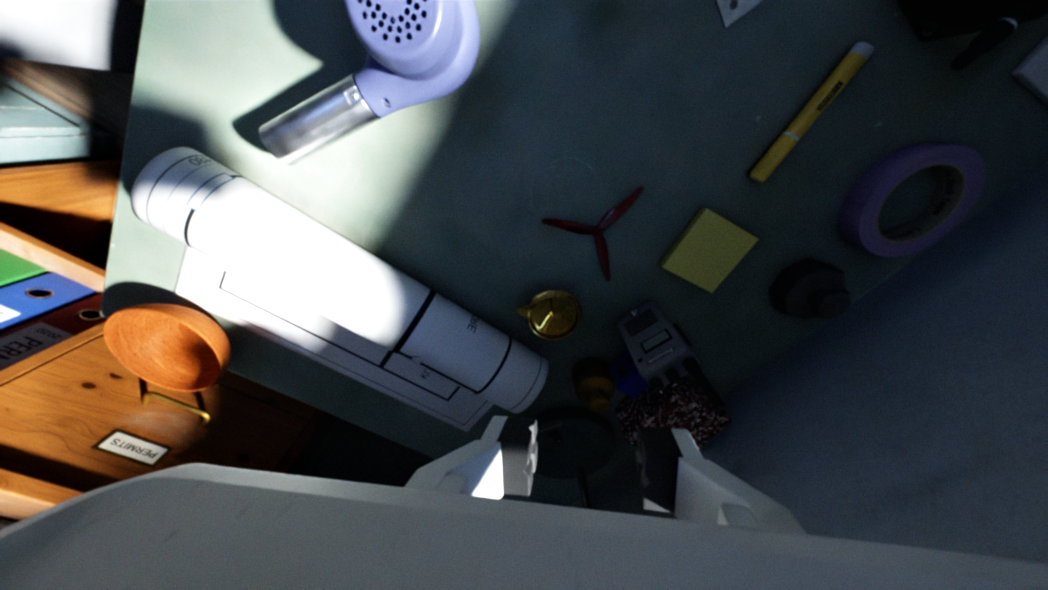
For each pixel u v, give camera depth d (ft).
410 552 0.173
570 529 0.184
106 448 1.779
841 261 1.298
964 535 0.957
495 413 1.688
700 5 0.919
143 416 1.968
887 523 1.086
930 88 1.020
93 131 3.136
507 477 0.327
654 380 1.104
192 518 0.198
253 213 0.999
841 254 1.284
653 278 1.326
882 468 1.162
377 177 1.130
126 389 2.009
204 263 1.275
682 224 1.220
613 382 1.443
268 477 0.235
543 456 1.731
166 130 1.055
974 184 1.082
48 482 1.548
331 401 1.636
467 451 0.301
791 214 1.206
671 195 1.169
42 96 3.069
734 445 1.612
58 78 3.020
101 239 3.456
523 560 0.167
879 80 1.009
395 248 1.254
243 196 1.000
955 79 1.009
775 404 1.559
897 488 1.109
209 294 1.340
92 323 2.301
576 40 0.954
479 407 1.666
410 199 1.167
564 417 1.614
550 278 1.322
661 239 1.247
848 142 1.092
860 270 1.318
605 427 1.654
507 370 1.274
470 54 0.832
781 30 0.948
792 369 1.580
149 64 0.971
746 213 1.203
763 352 1.514
